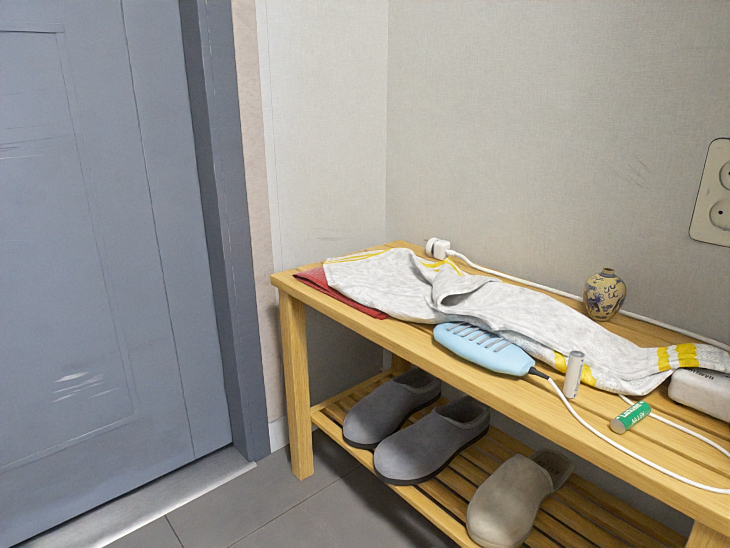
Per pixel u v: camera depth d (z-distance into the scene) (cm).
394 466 72.0
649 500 71.1
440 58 81.1
